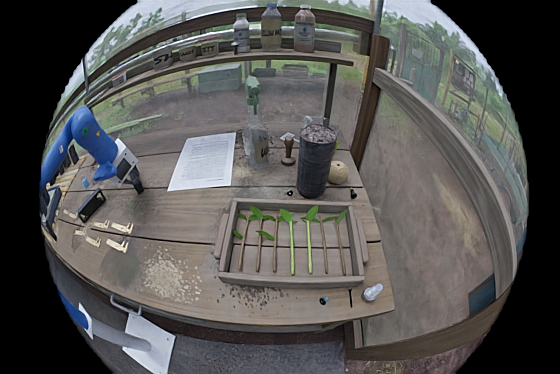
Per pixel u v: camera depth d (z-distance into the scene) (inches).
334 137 17.78
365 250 17.05
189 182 23.97
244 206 20.85
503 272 5.10
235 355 34.21
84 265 14.40
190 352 32.96
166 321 37.33
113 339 18.10
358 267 15.90
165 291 15.06
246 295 15.66
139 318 35.47
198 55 23.74
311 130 18.26
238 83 123.95
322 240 19.00
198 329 37.52
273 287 16.24
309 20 18.05
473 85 103.39
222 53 22.95
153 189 23.21
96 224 18.72
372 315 14.42
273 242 18.79
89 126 9.20
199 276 16.50
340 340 37.01
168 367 28.19
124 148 16.28
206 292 15.58
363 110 32.72
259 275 15.47
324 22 22.81
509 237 5.35
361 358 26.64
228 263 17.07
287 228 19.82
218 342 35.97
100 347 20.80
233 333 37.95
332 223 20.27
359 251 16.83
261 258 17.70
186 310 14.24
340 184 24.29
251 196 22.77
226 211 21.34
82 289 33.96
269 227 19.85
